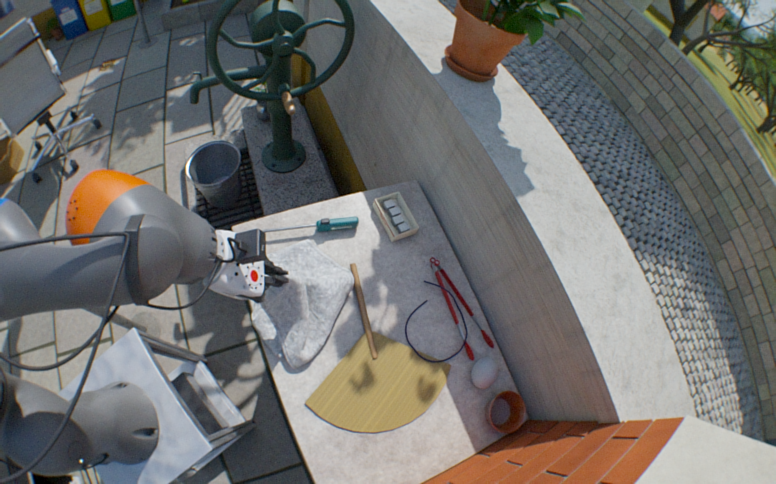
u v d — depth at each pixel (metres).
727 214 2.325
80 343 1.227
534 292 0.649
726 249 2.416
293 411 0.642
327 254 0.804
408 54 0.763
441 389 0.719
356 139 1.384
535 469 0.468
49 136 1.479
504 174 0.613
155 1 2.529
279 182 1.511
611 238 0.618
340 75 1.333
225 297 1.528
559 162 0.674
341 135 1.556
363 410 0.668
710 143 2.309
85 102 1.806
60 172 1.544
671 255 2.471
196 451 0.679
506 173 0.615
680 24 4.021
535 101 2.836
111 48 2.103
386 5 0.833
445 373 0.735
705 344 2.131
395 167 1.108
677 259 2.481
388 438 0.657
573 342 0.541
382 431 0.661
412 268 0.835
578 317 0.518
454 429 0.691
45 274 0.200
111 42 2.139
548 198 0.616
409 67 0.781
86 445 0.374
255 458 1.256
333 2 1.147
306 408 0.650
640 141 3.162
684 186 2.785
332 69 1.072
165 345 0.943
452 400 0.719
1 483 0.096
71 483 0.879
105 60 2.026
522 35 0.590
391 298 0.792
